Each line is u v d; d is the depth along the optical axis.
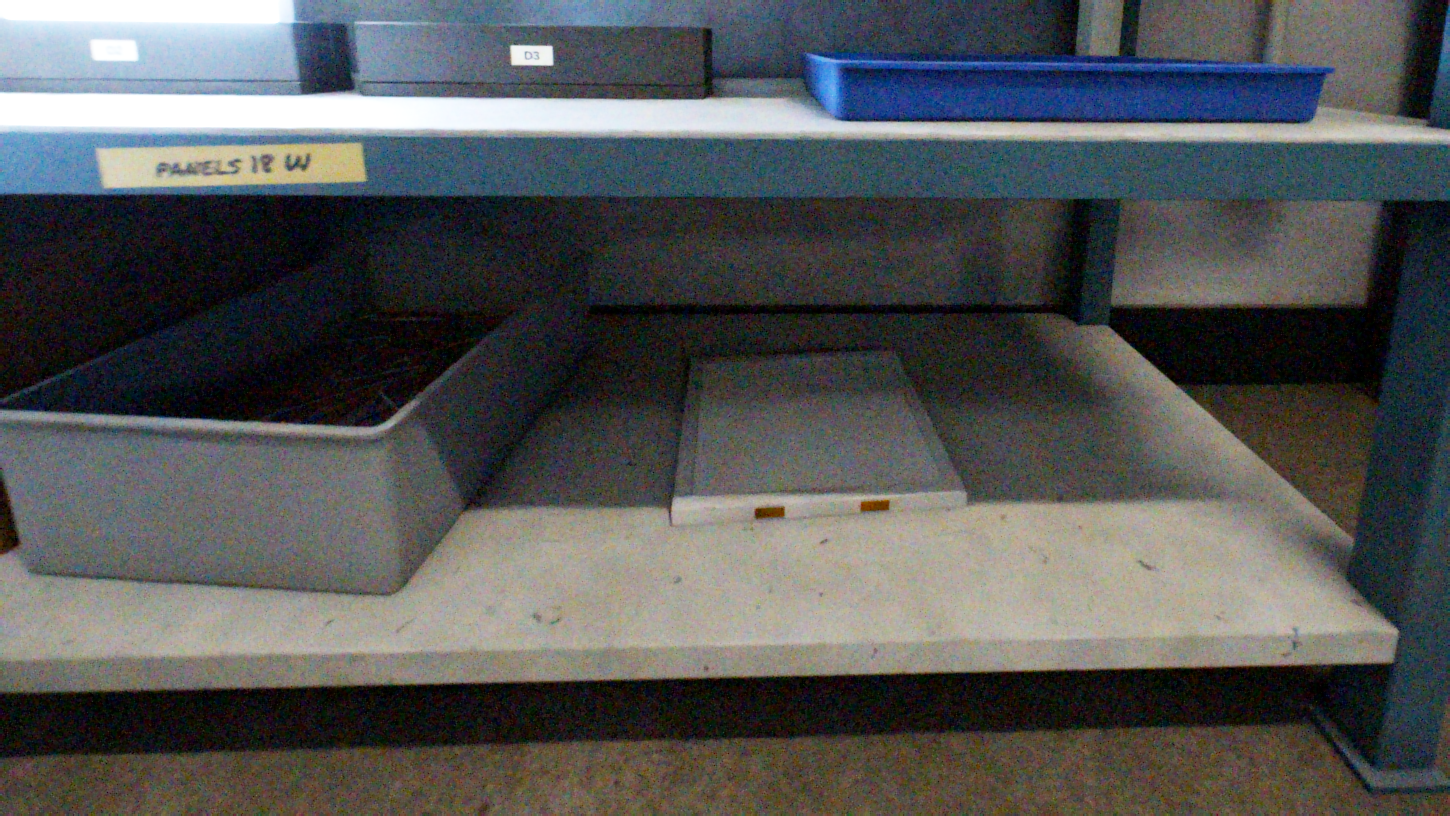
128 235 0.513
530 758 0.408
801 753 0.413
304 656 0.364
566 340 0.649
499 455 0.521
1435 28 0.768
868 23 0.756
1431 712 0.395
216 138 0.313
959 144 0.326
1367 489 0.408
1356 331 0.861
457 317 0.703
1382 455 0.398
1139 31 0.796
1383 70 0.814
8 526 0.430
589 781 0.396
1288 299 0.863
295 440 0.382
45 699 0.440
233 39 0.458
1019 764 0.408
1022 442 0.564
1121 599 0.406
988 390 0.647
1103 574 0.425
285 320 0.607
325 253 0.807
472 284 0.713
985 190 0.331
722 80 0.700
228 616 0.385
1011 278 0.844
